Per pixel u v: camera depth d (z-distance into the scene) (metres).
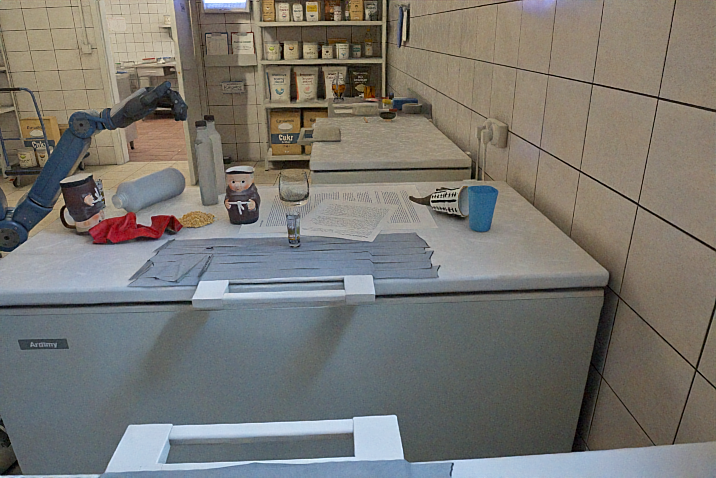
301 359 1.058
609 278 1.079
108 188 4.653
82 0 4.871
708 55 0.762
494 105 1.819
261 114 4.954
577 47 1.185
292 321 1.023
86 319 0.995
